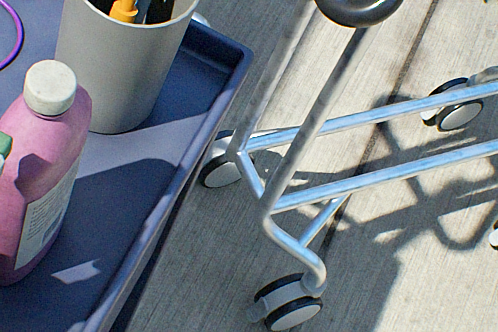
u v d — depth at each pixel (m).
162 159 1.045
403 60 2.376
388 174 1.861
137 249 0.952
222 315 1.955
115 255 0.981
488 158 2.299
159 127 1.062
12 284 0.940
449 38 2.447
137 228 1.000
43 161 0.790
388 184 2.196
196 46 1.114
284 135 1.846
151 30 0.907
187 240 2.014
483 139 2.322
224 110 1.056
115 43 0.920
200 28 1.096
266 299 1.905
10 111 0.796
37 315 0.932
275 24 2.333
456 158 1.920
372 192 2.176
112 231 0.992
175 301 1.945
